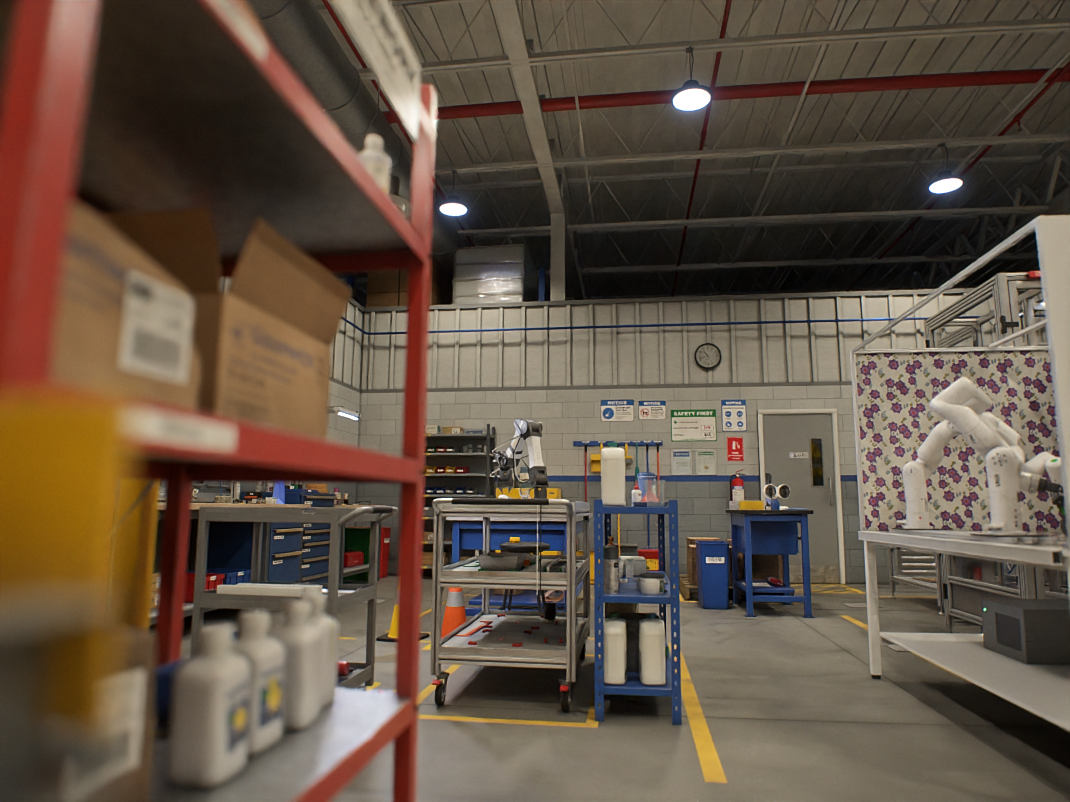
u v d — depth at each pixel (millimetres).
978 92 7736
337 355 8672
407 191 7813
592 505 8671
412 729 1202
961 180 7522
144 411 546
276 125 909
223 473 1352
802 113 8575
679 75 7915
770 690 3373
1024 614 2888
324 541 6688
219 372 911
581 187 10769
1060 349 2008
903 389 3825
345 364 8852
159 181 1066
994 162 9572
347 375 8975
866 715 2949
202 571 2643
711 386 8679
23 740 212
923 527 3140
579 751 2522
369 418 9252
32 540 235
